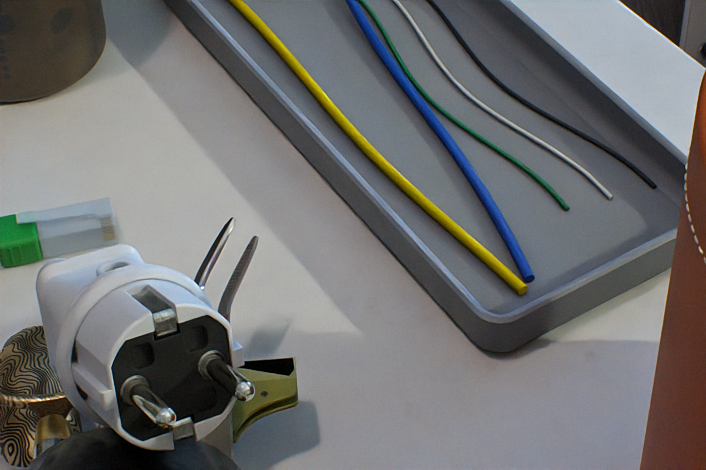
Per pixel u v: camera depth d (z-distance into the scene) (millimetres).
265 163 524
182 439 365
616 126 519
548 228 496
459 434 452
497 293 480
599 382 462
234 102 543
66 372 366
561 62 532
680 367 365
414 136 524
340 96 538
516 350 471
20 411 430
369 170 515
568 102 532
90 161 527
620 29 562
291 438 453
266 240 502
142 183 520
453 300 469
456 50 551
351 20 563
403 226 482
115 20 573
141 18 573
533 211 501
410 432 453
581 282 466
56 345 385
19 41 527
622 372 464
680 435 373
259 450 450
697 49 1498
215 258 445
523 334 464
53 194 518
